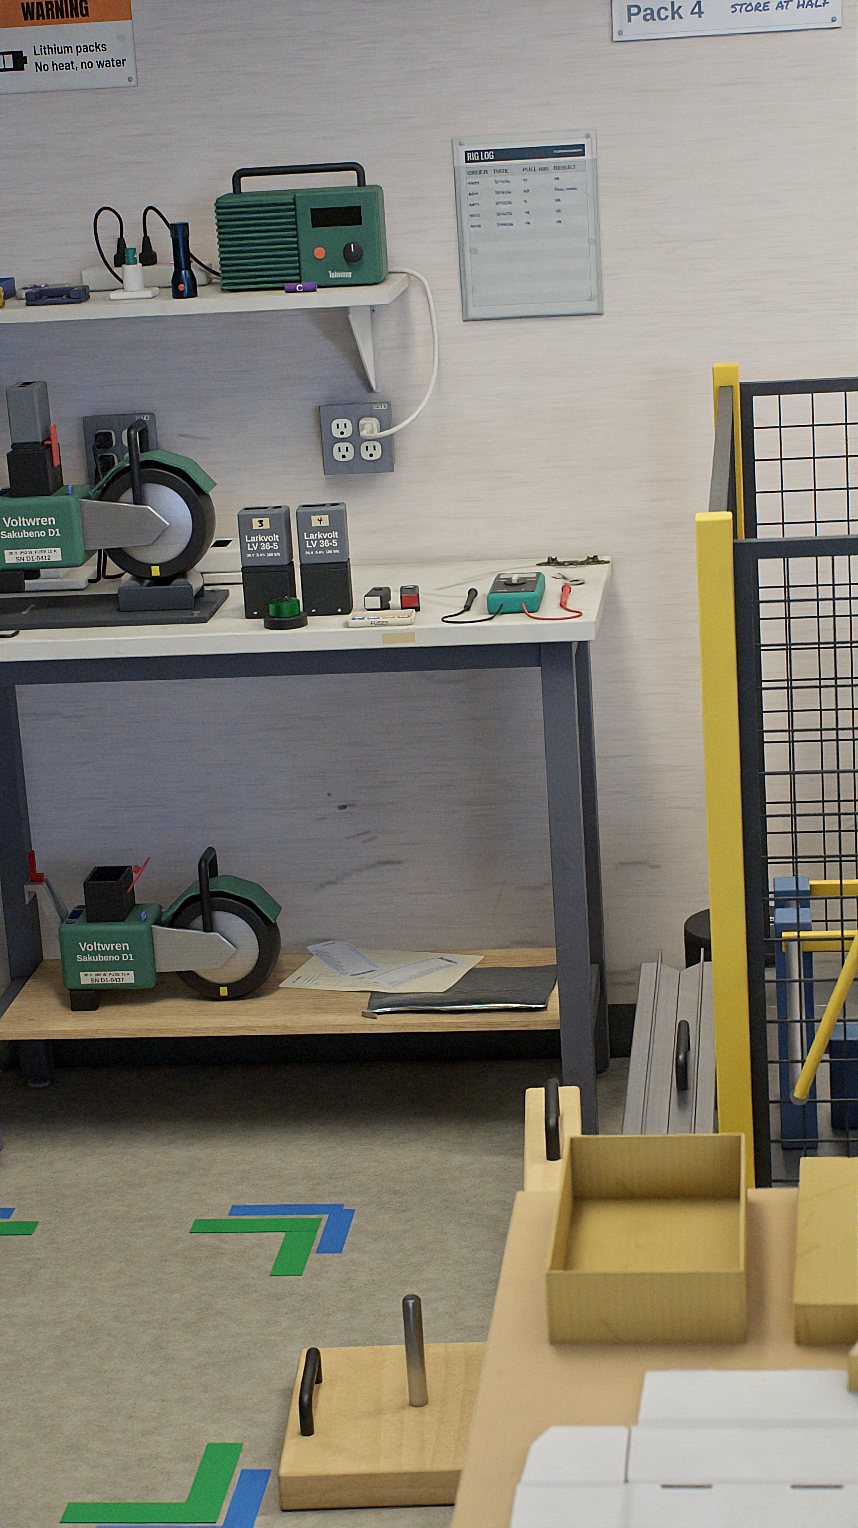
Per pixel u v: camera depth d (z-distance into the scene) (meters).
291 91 4.616
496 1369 2.082
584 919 4.457
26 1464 3.740
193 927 4.708
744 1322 2.093
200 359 4.751
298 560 4.826
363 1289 4.177
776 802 4.523
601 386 4.689
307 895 4.987
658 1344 2.104
